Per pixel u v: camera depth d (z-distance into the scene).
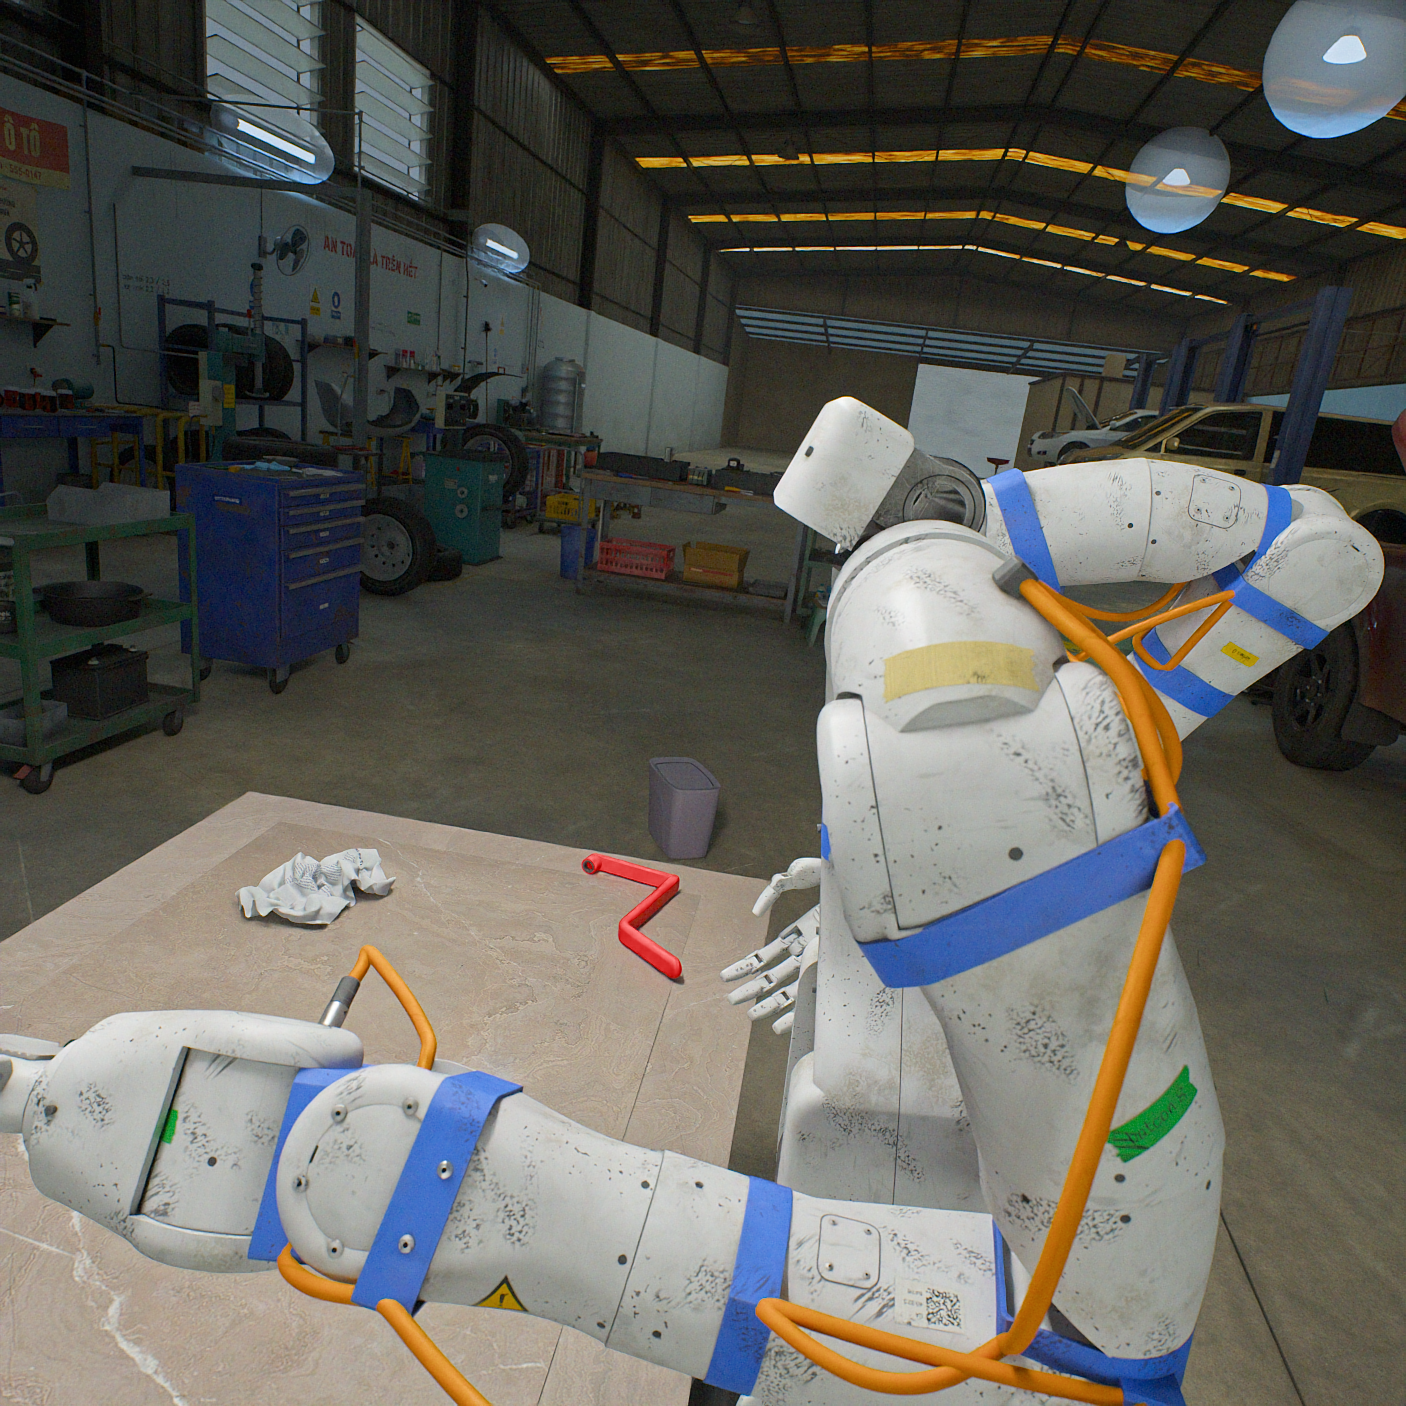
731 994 0.835
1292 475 12.178
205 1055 0.425
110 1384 0.668
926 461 0.505
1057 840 0.320
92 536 3.053
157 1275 0.750
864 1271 0.405
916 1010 0.582
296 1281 0.385
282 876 1.303
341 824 1.523
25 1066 0.436
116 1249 0.767
